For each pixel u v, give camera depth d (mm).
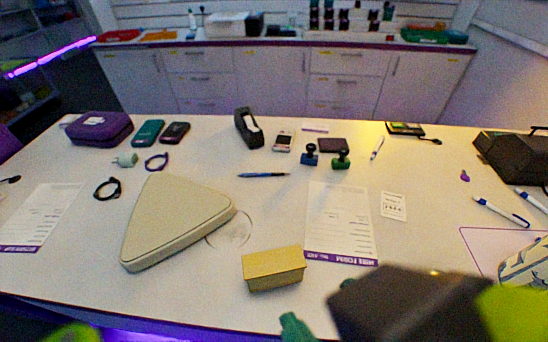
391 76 1674
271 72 1748
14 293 386
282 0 1728
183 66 1766
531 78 1095
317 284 400
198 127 759
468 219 485
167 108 2070
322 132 722
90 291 392
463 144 676
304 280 406
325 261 430
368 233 469
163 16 1881
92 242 462
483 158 624
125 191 564
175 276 413
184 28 1922
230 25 1572
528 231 458
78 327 75
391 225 482
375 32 1507
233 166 621
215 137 717
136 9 1843
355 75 1708
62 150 692
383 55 1572
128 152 631
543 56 1034
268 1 1741
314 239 463
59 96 3102
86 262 431
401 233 467
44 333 1080
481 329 50
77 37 5043
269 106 1970
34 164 646
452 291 52
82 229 485
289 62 1679
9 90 2499
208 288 398
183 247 445
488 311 63
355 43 1528
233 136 718
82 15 5078
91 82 3414
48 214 514
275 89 1849
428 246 444
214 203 481
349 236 466
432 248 441
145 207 476
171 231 435
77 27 5013
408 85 1708
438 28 1663
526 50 1121
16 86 3473
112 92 3108
